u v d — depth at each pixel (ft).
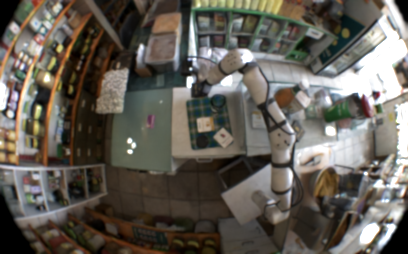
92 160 4.285
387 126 3.535
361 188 1.233
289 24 4.385
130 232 3.347
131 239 3.180
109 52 5.482
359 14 1.688
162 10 2.906
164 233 3.425
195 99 2.673
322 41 4.553
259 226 3.544
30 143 1.551
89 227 2.295
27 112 1.492
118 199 4.775
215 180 5.105
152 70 2.844
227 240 2.994
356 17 1.954
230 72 1.499
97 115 4.910
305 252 1.746
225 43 5.175
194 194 4.964
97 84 5.027
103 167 5.007
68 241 1.062
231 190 2.525
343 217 0.948
